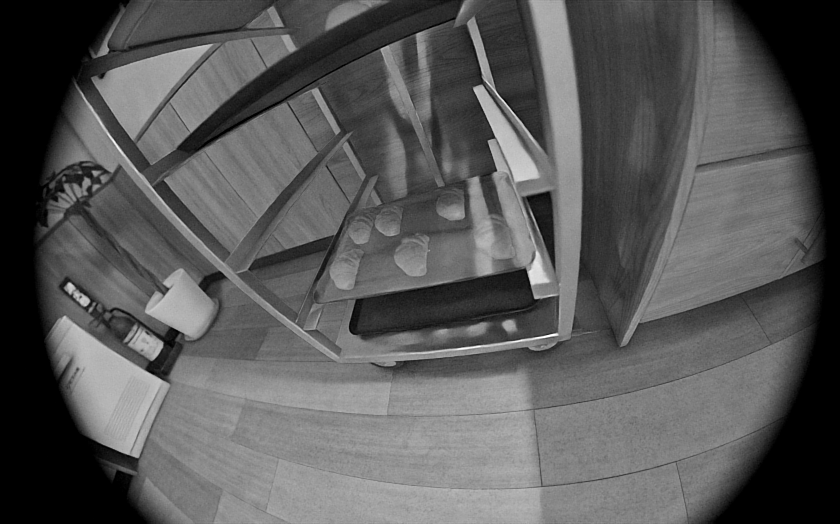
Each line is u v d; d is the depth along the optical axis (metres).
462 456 0.445
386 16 0.174
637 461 0.318
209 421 0.688
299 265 1.211
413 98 0.732
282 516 0.419
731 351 0.351
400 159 0.879
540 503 0.335
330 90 0.717
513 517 0.332
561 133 0.186
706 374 0.354
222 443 0.610
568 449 0.386
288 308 0.439
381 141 0.835
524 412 0.468
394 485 0.436
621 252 0.412
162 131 0.778
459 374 0.581
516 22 0.558
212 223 1.138
